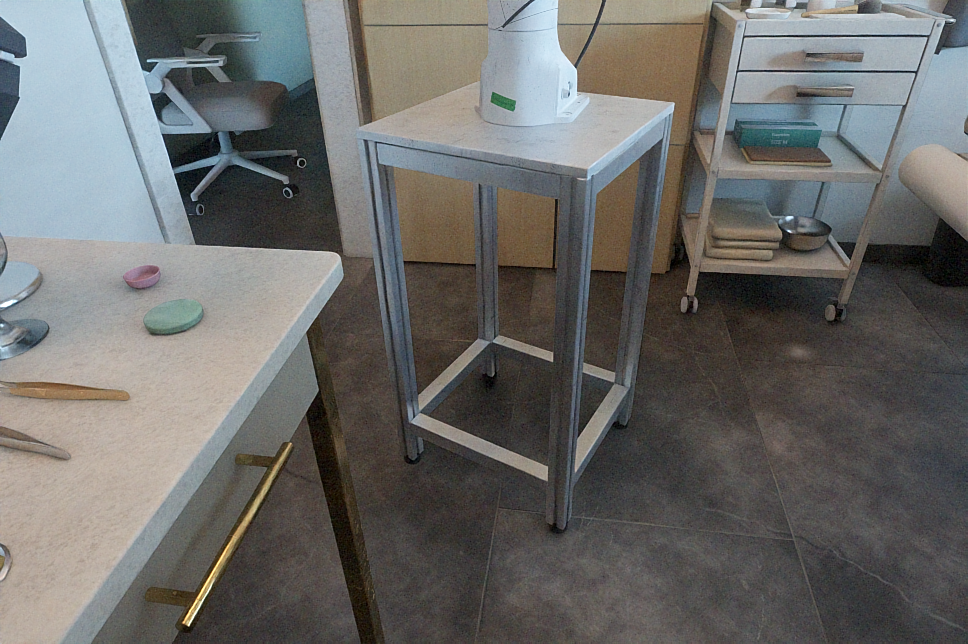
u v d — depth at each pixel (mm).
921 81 1483
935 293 1994
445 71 1876
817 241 1839
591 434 1297
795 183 2080
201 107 2566
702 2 1676
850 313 1908
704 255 1894
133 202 1020
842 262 1825
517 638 1075
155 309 560
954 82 1849
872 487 1335
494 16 948
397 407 1338
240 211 2710
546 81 979
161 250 684
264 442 580
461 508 1315
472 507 1317
